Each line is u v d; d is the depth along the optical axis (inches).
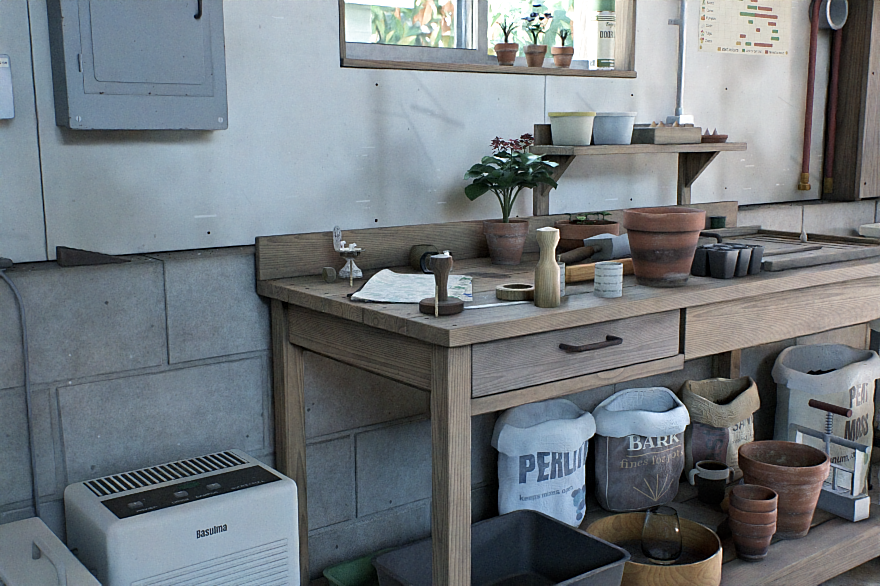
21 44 67.48
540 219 91.67
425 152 88.95
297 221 81.99
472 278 75.71
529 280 74.55
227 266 74.44
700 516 89.17
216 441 75.80
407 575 75.16
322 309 67.88
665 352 70.03
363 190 85.50
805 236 98.72
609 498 93.81
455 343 56.79
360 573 80.40
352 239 79.51
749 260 76.58
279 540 67.32
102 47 66.62
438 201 90.56
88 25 66.01
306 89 80.91
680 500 97.99
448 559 60.22
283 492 67.06
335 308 66.39
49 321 67.12
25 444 67.25
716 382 106.10
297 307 73.33
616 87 102.53
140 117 69.00
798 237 102.73
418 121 88.05
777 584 82.99
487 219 88.34
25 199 68.91
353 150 84.36
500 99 93.41
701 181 112.80
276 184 80.38
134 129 68.89
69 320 67.91
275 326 75.48
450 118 90.15
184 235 76.21
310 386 80.26
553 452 86.35
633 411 92.35
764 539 83.40
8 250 68.67
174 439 73.70
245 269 75.37
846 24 122.45
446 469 59.37
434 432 59.97
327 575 77.42
